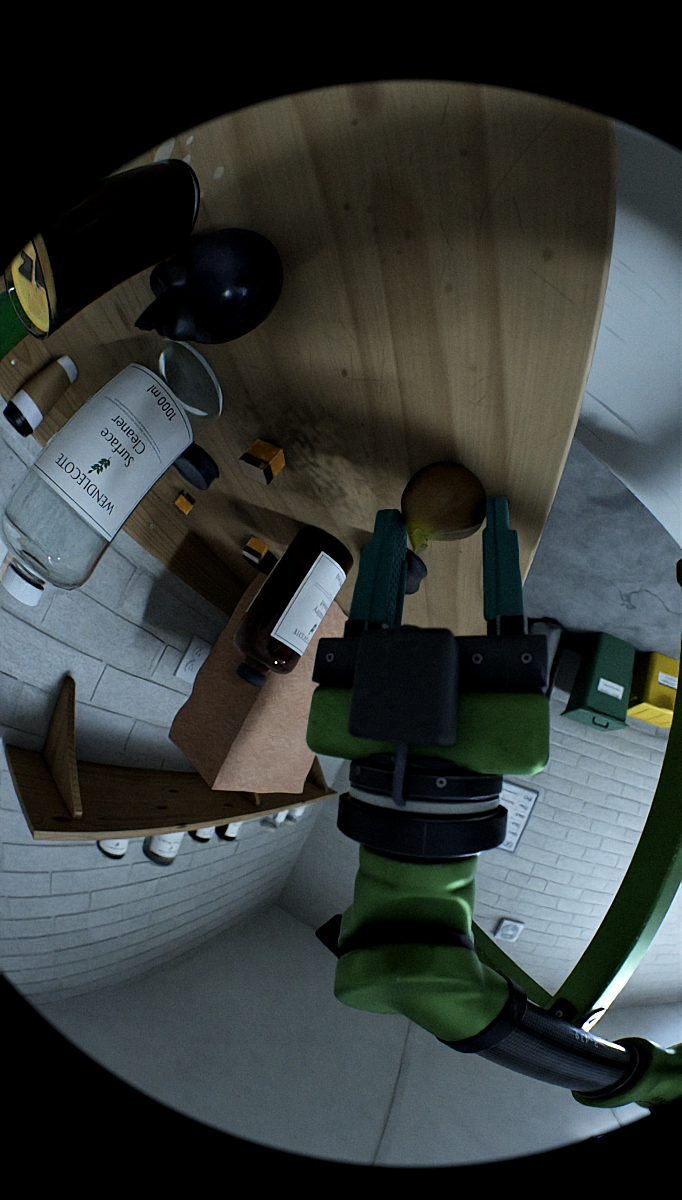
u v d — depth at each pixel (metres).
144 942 0.482
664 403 0.159
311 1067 0.358
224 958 0.866
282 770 0.517
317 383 0.151
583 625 1.836
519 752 0.095
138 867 0.528
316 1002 0.834
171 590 0.562
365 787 0.101
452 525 0.164
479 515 0.165
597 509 1.073
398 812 0.094
